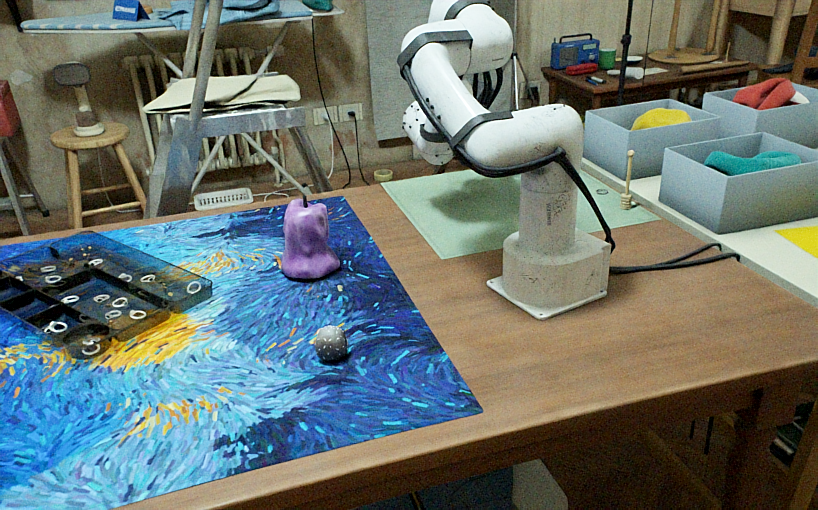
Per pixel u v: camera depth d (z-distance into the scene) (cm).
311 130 366.1
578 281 103.3
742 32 418.4
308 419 84.9
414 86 99.4
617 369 91.2
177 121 145.7
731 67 361.1
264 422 84.8
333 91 361.2
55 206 345.1
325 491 77.3
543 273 101.4
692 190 127.9
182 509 73.8
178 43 331.3
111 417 87.2
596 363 92.5
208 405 88.1
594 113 157.5
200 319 106.1
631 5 286.5
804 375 92.5
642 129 143.6
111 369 95.9
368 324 102.8
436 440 80.8
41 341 102.9
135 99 335.8
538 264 101.1
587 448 186.1
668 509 168.1
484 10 107.6
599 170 153.6
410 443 80.6
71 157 291.4
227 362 96.0
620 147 146.6
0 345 102.6
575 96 403.3
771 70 333.5
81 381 93.9
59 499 76.0
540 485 154.4
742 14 413.5
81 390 92.2
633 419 95.9
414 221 134.1
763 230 124.6
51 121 329.6
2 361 99.0
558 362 93.0
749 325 99.1
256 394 89.6
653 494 172.1
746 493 109.0
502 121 92.5
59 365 97.4
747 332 97.6
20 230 325.4
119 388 92.2
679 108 159.1
